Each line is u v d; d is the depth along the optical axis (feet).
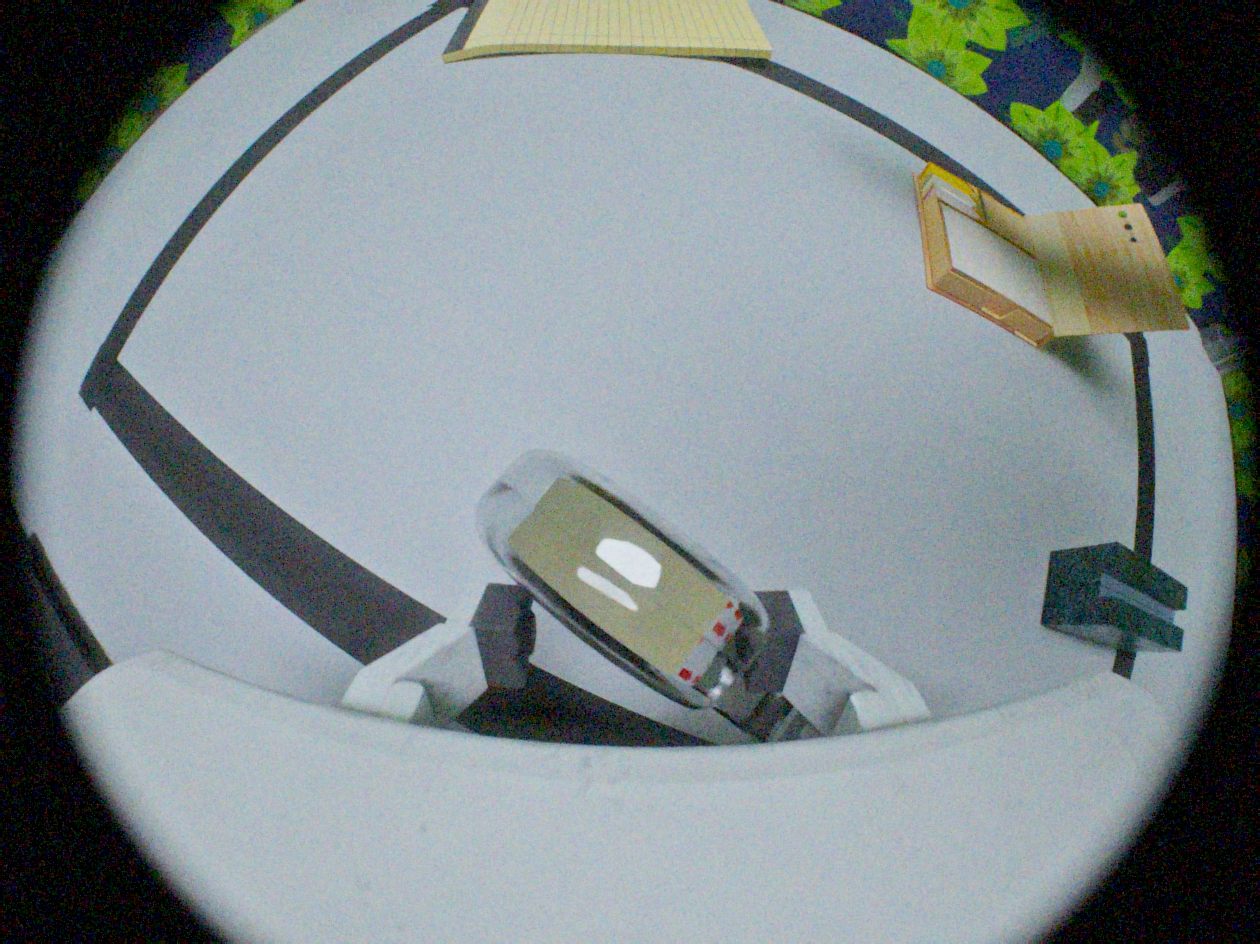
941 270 0.573
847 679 0.243
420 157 0.585
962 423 0.552
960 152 0.721
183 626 0.405
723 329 0.547
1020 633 0.491
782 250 0.586
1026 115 0.752
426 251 0.544
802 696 0.280
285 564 0.441
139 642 0.386
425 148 0.590
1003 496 0.533
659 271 0.560
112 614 0.386
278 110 0.616
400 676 0.226
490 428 0.497
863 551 0.500
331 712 0.171
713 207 0.594
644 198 0.588
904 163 0.675
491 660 0.289
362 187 0.566
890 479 0.522
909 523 0.512
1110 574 0.403
